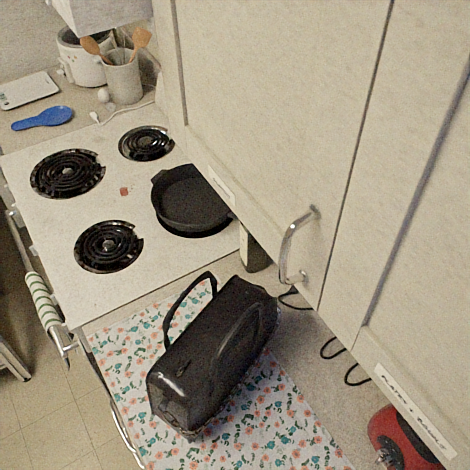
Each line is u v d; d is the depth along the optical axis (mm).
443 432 499
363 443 981
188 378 875
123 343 1138
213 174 782
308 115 474
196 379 875
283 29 464
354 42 376
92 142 1624
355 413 1020
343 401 1037
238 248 1315
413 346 495
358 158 432
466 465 487
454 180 356
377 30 350
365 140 413
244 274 1259
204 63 656
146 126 1671
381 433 918
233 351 917
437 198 378
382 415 926
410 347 501
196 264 1284
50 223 1391
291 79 488
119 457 1838
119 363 1105
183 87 760
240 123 635
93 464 1824
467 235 367
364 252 488
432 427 511
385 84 365
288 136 540
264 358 1105
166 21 691
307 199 546
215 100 675
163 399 889
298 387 1060
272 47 494
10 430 1913
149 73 1847
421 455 844
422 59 326
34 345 2151
